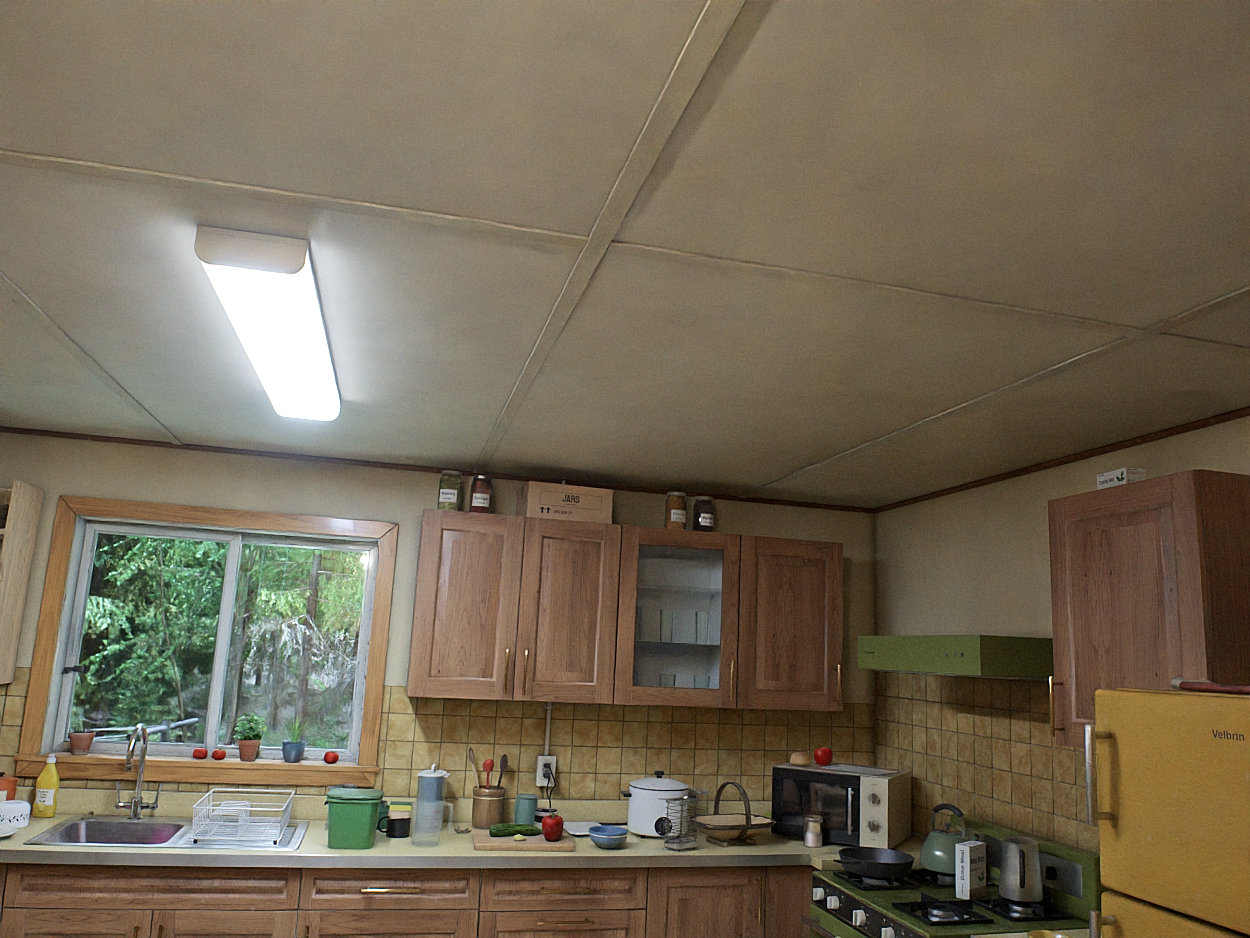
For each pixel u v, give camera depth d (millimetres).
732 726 4010
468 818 3643
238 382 2687
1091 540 2519
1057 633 2613
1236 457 2451
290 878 2944
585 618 3599
